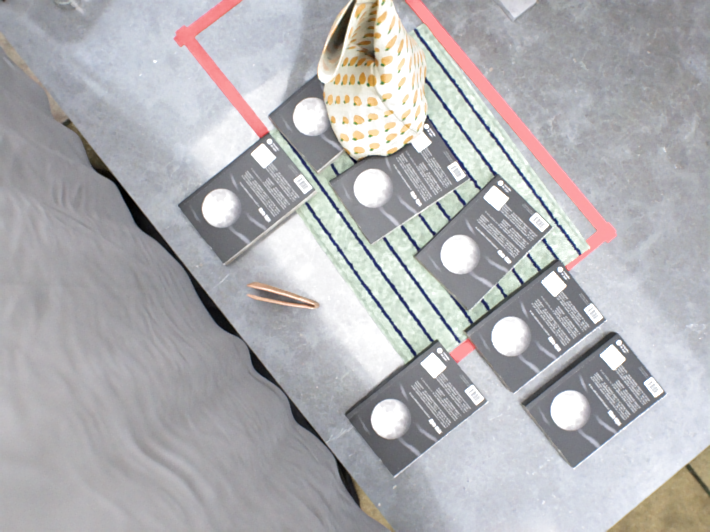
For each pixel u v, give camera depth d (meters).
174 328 0.817
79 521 0.365
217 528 0.510
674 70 1.066
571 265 1.046
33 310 0.504
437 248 1.017
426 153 1.026
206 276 1.047
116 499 0.412
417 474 1.027
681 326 1.041
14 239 0.533
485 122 1.057
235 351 0.947
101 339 0.587
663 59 1.067
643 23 1.071
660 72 1.066
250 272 1.047
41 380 0.435
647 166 1.056
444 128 1.057
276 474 0.745
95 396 0.472
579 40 1.069
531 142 1.059
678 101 1.063
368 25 0.823
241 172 1.026
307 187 1.022
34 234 0.581
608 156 1.058
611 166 1.057
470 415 1.000
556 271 1.014
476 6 1.073
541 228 1.019
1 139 0.706
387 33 0.749
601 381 1.009
